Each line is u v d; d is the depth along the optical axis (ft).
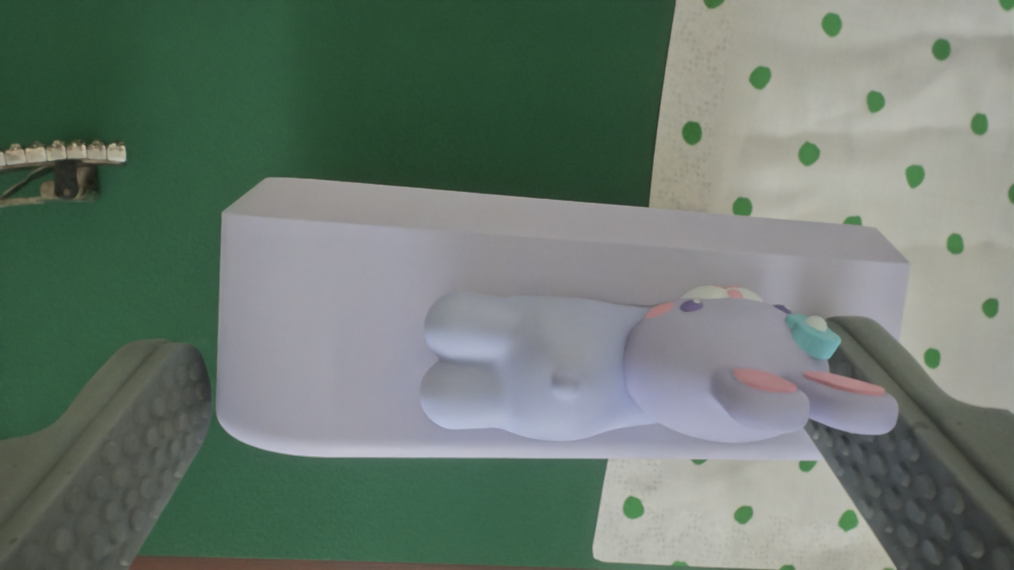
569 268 0.347
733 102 0.628
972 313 0.713
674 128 0.619
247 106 0.545
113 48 0.520
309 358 0.329
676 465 0.664
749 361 0.266
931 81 0.668
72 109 0.520
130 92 0.527
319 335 0.328
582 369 0.282
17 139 0.515
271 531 0.592
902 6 0.651
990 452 0.251
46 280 0.531
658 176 0.622
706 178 0.632
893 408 0.235
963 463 0.251
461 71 0.576
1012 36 0.680
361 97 0.562
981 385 0.727
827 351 0.273
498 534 0.637
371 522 0.610
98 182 0.530
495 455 0.357
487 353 0.300
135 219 0.538
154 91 0.530
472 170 0.589
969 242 0.701
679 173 0.626
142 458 0.311
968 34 0.670
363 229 0.325
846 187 0.664
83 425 0.290
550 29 0.587
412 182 0.579
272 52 0.544
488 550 0.637
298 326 0.328
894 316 0.397
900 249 0.685
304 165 0.559
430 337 0.301
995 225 0.705
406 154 0.575
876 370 0.305
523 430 0.301
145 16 0.522
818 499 0.703
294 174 0.559
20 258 0.525
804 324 0.277
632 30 0.603
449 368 0.303
